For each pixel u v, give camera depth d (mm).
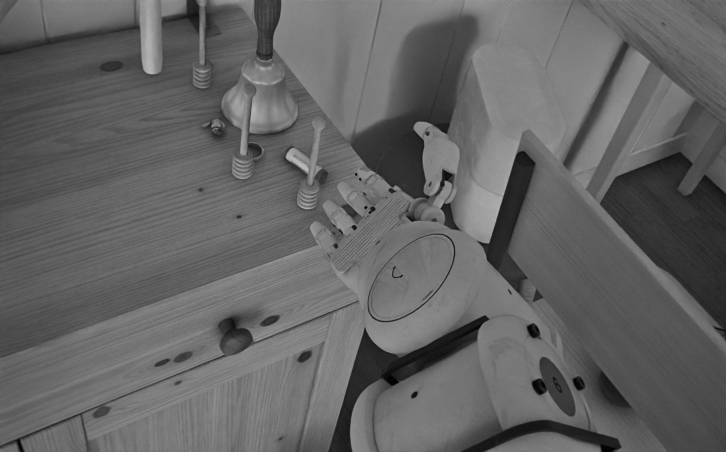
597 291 742
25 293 662
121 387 752
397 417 380
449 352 412
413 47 1235
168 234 728
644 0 1122
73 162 766
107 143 790
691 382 668
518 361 353
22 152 763
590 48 1517
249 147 820
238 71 897
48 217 717
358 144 1338
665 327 673
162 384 788
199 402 870
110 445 832
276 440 1063
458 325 405
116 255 702
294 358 917
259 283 752
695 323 638
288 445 1098
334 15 1096
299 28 1079
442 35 1252
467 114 1123
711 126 2021
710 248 1893
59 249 696
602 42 1525
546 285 818
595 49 1530
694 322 638
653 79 1472
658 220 1926
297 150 809
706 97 1003
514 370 349
